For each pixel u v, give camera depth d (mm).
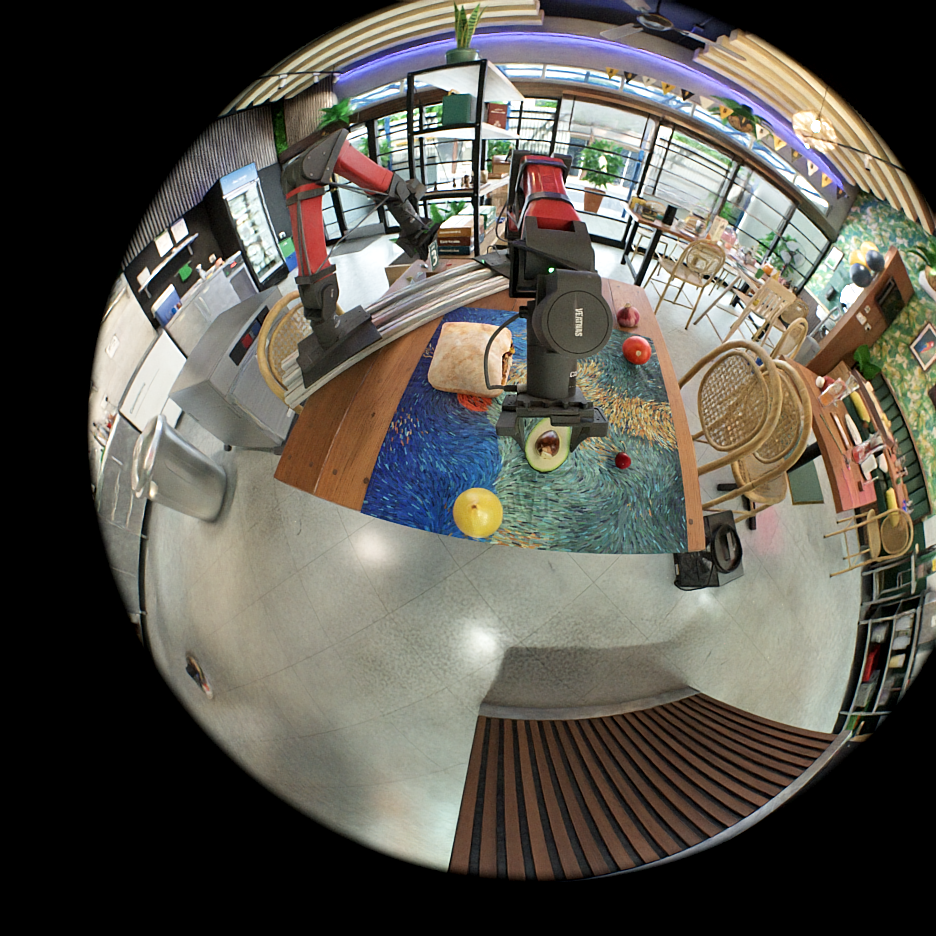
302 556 782
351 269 2063
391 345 476
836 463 485
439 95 936
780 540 1073
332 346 406
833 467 472
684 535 346
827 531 1106
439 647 731
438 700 595
